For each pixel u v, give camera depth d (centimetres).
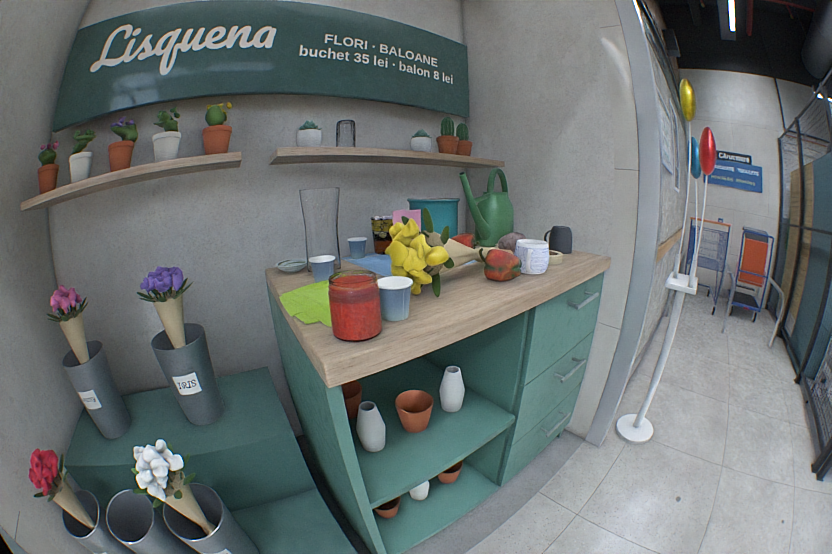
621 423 113.8
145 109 56.9
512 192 131.2
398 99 106.0
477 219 99.9
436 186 142.6
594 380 108.1
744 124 188.2
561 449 108.8
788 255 144.8
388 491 50.5
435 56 111.4
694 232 263.9
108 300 59.2
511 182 130.5
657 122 72.1
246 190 90.5
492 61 122.7
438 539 70.9
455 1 124.4
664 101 131.0
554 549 60.1
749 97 165.5
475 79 134.0
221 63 62.6
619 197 91.5
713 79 204.9
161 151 53.0
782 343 122.8
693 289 78.5
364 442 61.4
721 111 213.3
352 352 37.6
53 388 25.3
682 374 141.1
